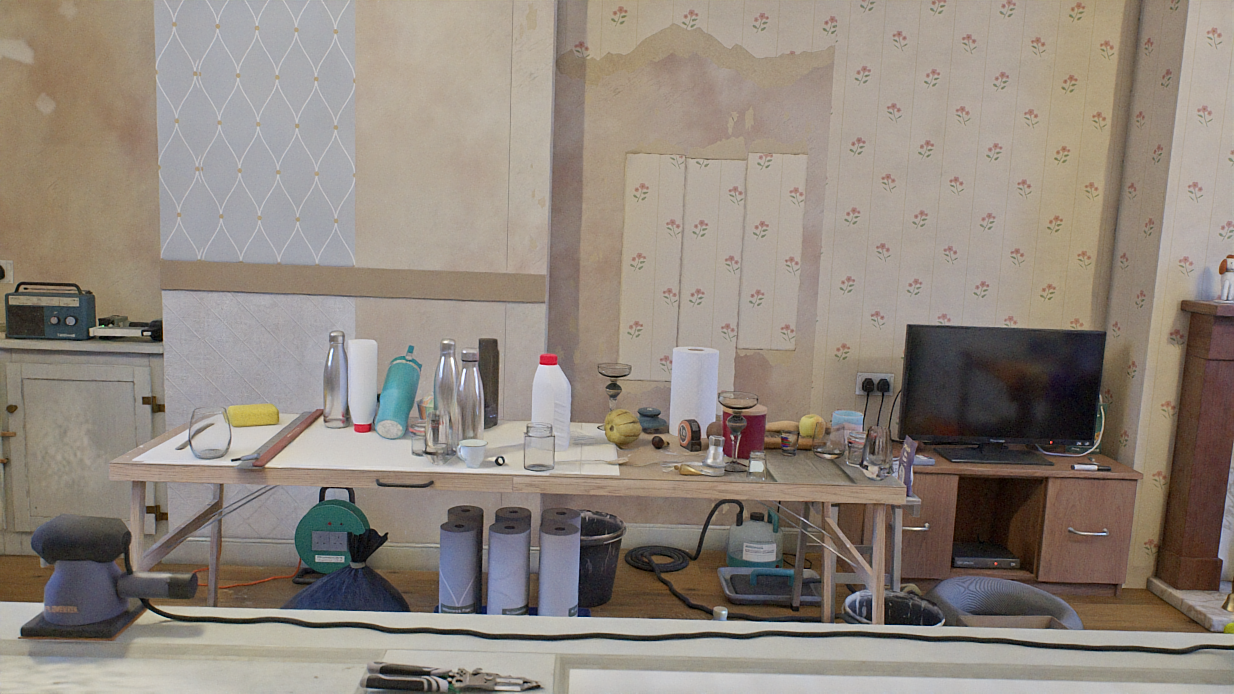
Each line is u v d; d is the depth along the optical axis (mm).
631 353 3722
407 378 2468
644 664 1123
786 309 3713
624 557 3679
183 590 1144
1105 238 3705
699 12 3546
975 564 3508
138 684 1039
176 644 1115
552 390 2311
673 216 3650
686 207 3647
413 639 1150
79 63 3516
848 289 3708
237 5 3215
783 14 3554
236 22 3223
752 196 3647
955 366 3461
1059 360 3468
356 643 1133
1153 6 3504
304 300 3362
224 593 3223
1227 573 3565
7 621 1155
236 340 3376
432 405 2482
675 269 3679
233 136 3276
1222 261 3319
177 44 3228
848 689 1089
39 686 1028
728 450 2341
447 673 1052
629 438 2401
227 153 3283
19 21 3489
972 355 3457
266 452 2179
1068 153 3655
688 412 2532
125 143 3561
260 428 2457
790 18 3557
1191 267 3426
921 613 2770
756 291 3699
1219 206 3397
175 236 3319
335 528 3307
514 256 3359
